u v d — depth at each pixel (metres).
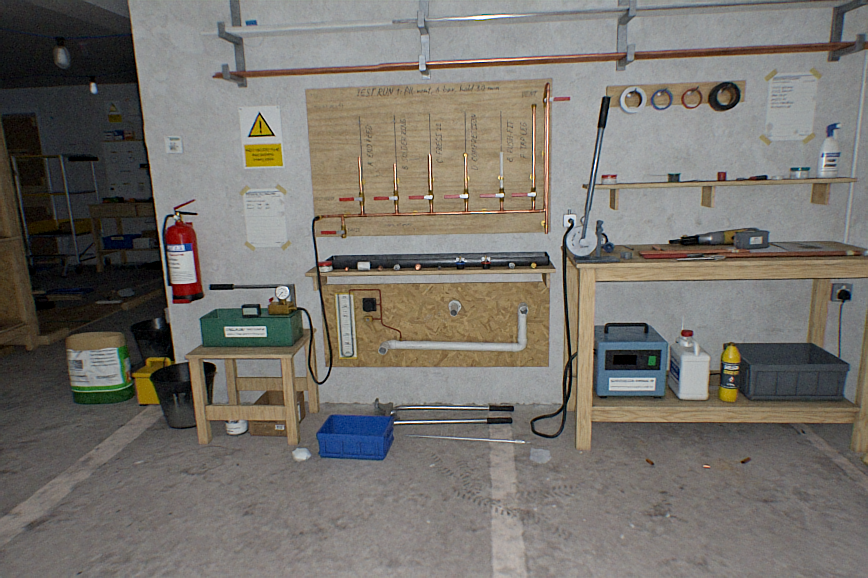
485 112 2.835
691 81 2.747
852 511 2.158
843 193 2.798
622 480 2.410
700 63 2.728
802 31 2.664
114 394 3.357
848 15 2.636
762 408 2.556
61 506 2.355
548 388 3.128
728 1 2.562
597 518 2.165
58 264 8.327
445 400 3.191
